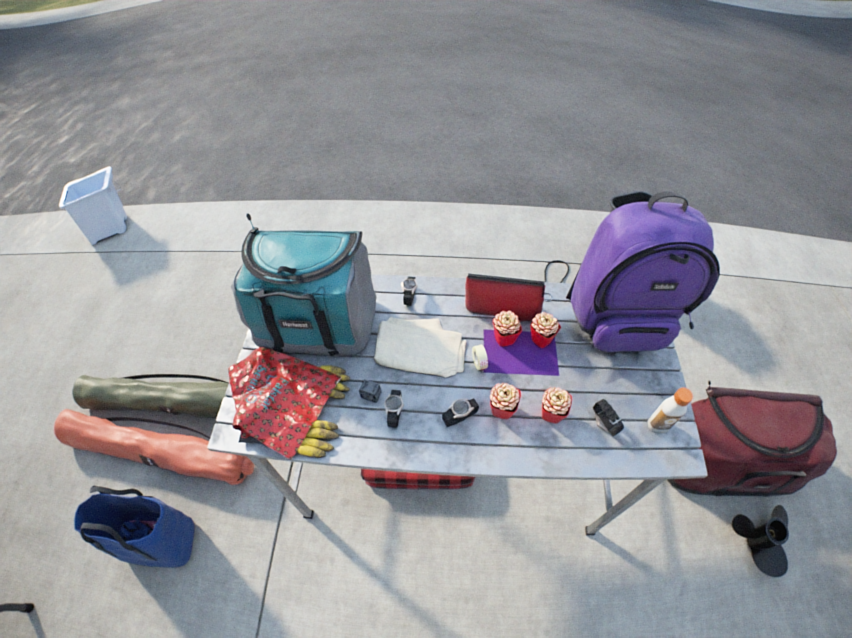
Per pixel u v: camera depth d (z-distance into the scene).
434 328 1.103
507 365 1.040
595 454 0.895
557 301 1.168
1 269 2.331
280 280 0.897
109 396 1.619
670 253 0.799
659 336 0.969
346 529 1.425
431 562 1.353
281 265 0.921
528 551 1.363
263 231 0.997
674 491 1.452
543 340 1.032
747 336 1.866
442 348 1.058
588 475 0.867
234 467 1.439
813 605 1.143
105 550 1.156
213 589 1.285
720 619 1.156
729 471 1.267
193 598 1.261
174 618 1.214
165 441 1.494
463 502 1.476
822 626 1.106
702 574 1.257
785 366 1.751
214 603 1.256
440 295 1.188
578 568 1.316
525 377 1.019
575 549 1.356
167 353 1.889
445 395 0.996
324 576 1.327
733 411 1.328
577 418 0.952
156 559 1.219
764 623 1.128
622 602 1.234
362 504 1.479
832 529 1.286
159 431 1.649
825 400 1.625
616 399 0.974
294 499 1.274
